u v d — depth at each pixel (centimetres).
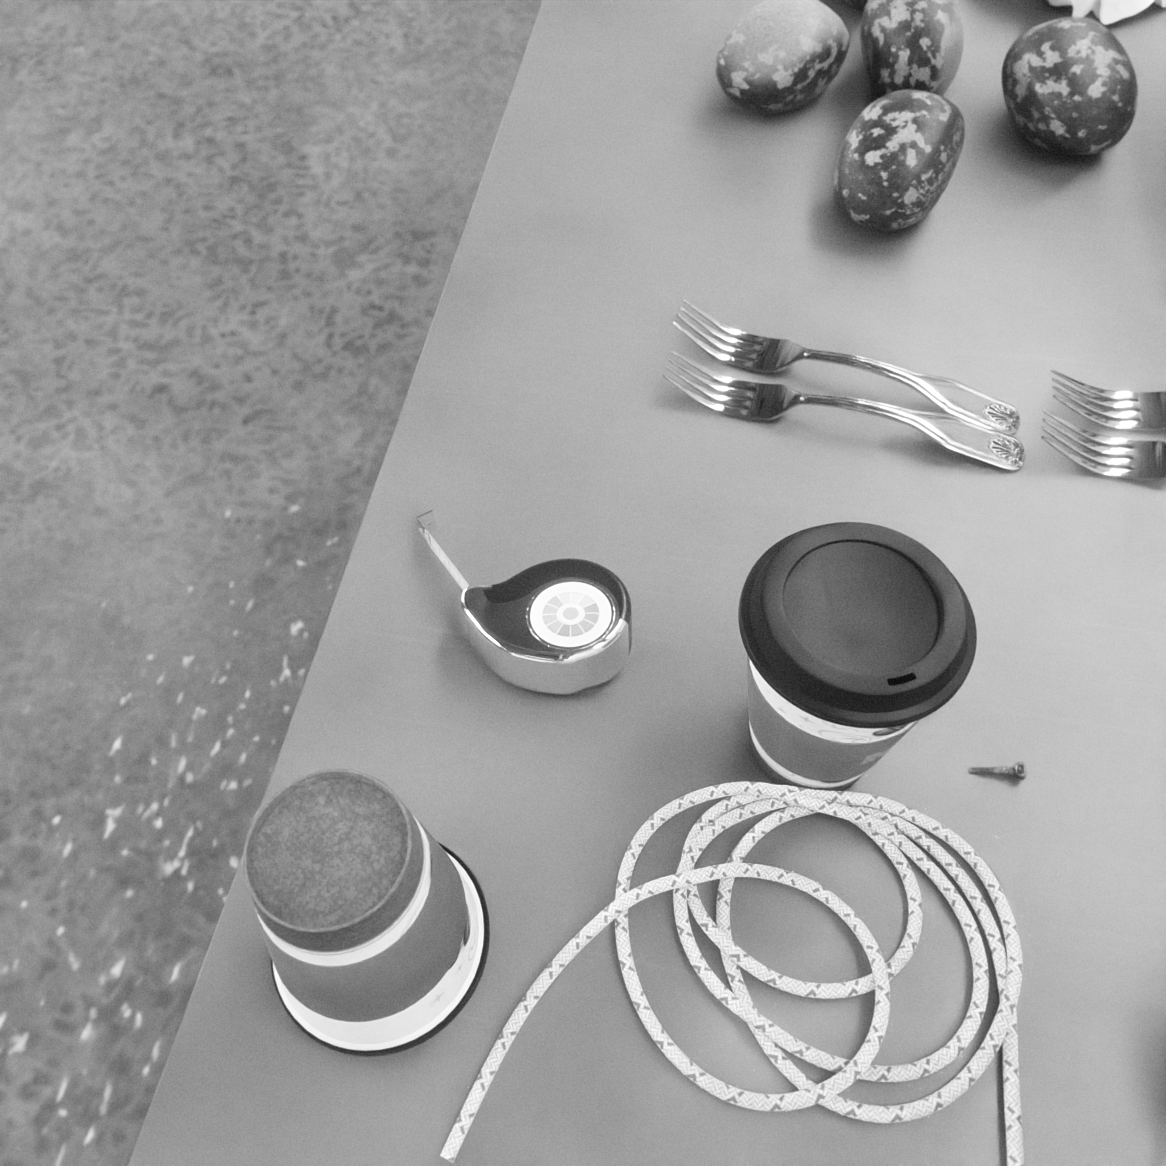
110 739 126.6
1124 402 59.9
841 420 59.8
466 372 62.0
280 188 177.3
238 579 138.0
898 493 57.2
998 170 70.5
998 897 45.5
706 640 52.6
